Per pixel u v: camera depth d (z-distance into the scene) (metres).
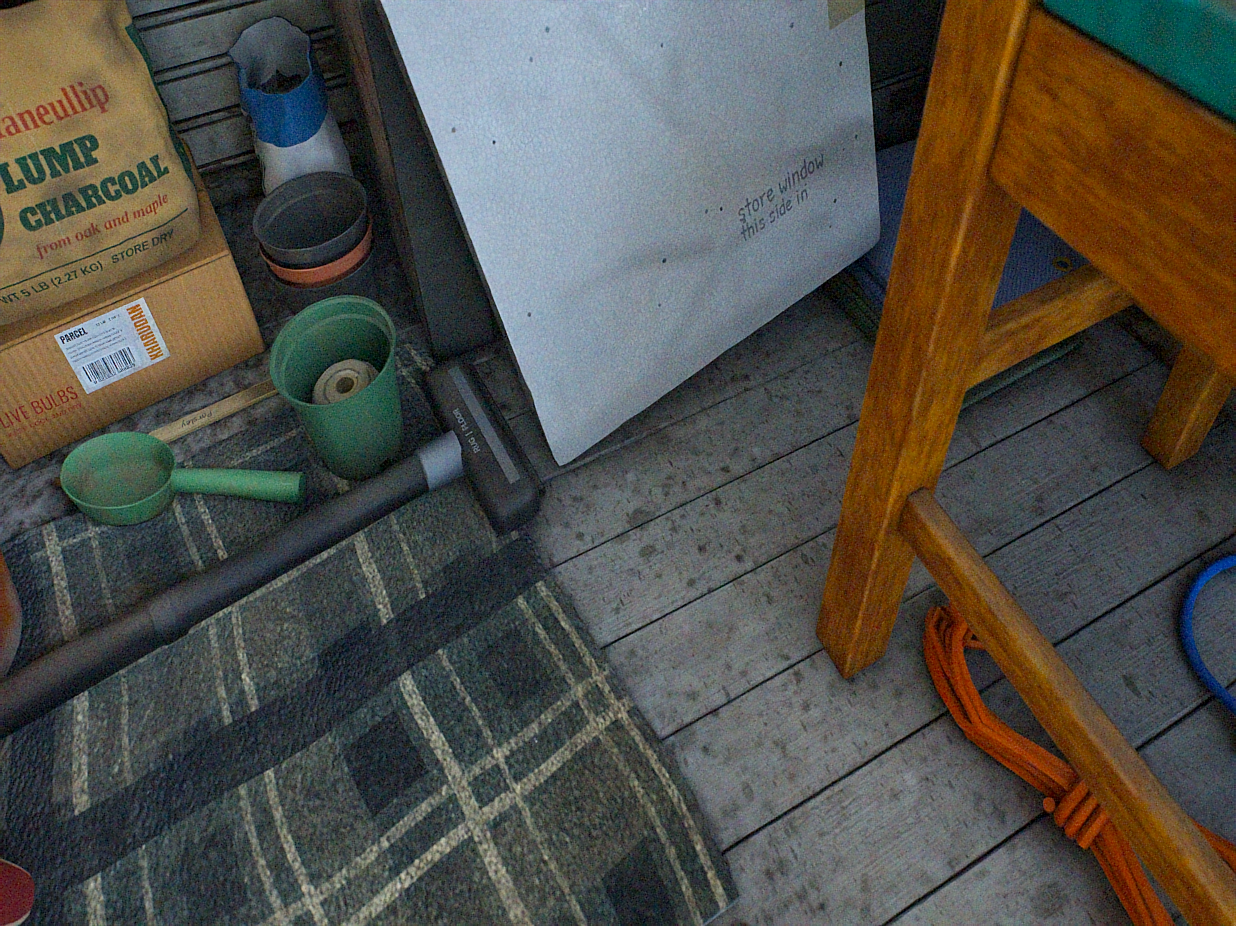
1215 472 0.761
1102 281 0.527
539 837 0.582
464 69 0.587
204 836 0.592
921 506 0.515
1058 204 0.348
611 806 0.590
